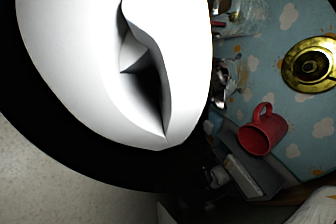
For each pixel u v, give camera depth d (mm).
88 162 899
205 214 281
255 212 99
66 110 770
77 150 797
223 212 217
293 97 58
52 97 567
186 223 237
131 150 2330
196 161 1609
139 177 1624
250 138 146
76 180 73
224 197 469
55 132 555
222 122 360
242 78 161
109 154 1418
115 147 1685
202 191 1069
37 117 363
